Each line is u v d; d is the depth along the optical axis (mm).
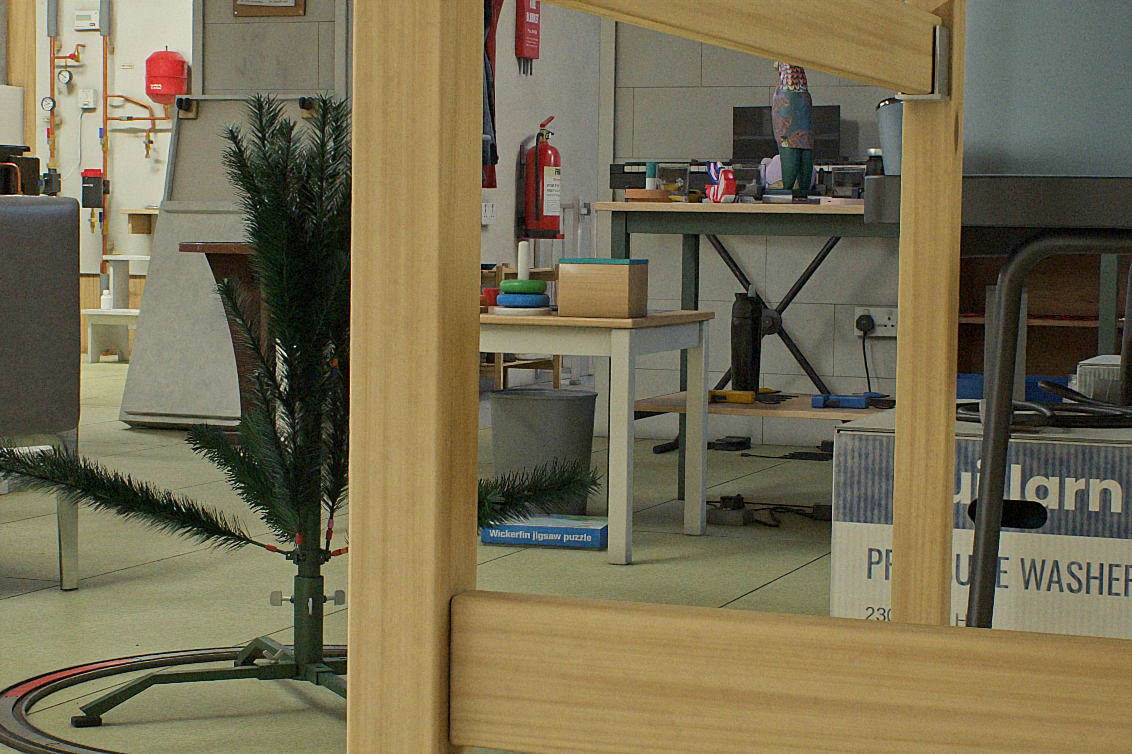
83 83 11645
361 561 1022
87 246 11689
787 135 5440
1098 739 925
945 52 1960
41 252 4249
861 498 2541
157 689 3465
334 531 5239
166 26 11463
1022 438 2484
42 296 4255
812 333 7383
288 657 3385
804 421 7408
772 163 5617
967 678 942
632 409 4790
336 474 3321
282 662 3327
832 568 2557
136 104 11546
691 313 5113
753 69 7402
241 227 7717
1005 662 936
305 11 7943
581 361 10626
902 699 952
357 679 1026
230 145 7896
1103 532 2451
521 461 5488
